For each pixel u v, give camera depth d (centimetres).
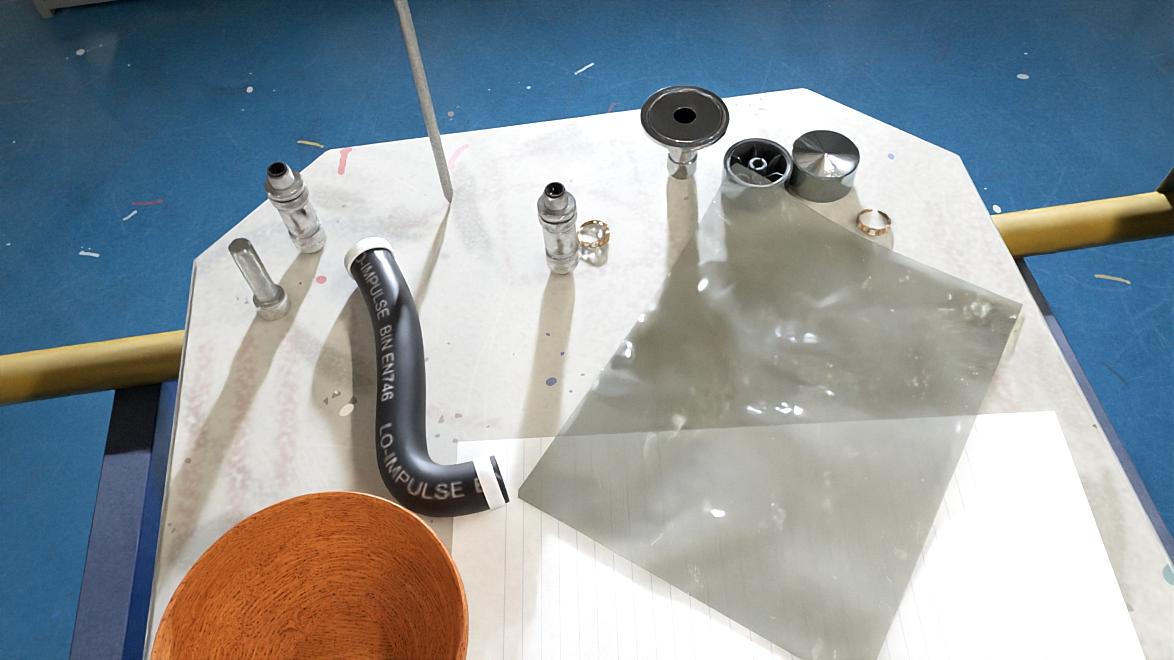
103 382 74.7
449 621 36.6
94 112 184.5
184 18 201.0
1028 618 39.1
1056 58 186.3
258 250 51.8
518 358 47.3
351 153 56.0
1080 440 43.8
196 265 51.6
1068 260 157.1
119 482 72.5
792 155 52.1
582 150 55.6
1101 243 81.3
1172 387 142.5
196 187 172.1
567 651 38.8
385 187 54.3
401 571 38.8
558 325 48.4
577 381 46.4
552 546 41.5
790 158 51.9
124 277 160.3
